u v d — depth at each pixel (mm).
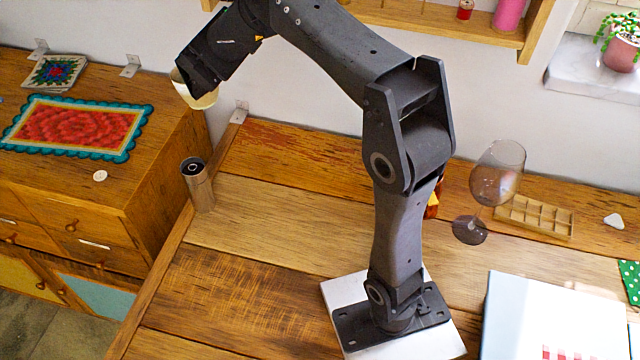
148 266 1042
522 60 725
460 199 943
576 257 863
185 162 846
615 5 837
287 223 903
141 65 1065
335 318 762
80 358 1481
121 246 991
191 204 928
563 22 735
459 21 726
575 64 816
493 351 681
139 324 782
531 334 697
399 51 458
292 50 923
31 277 1297
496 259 860
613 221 905
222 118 1140
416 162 459
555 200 944
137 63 1060
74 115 961
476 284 829
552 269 848
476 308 801
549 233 886
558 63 817
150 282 824
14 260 1214
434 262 855
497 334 697
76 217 930
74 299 1370
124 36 1009
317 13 489
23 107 975
